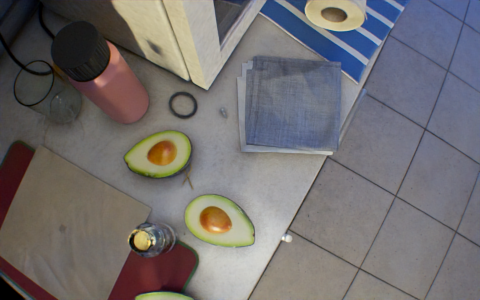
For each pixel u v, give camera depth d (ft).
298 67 1.831
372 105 4.566
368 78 4.639
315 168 1.757
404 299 4.092
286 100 1.791
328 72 1.812
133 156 1.684
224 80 1.844
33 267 1.641
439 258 4.184
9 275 1.632
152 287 1.635
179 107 1.816
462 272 4.142
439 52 4.730
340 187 4.365
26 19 1.922
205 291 1.645
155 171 1.651
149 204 1.724
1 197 1.713
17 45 1.900
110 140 1.784
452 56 4.725
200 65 1.491
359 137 4.485
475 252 4.189
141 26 1.387
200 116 1.807
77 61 1.159
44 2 1.779
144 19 1.300
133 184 1.742
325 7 1.706
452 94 4.606
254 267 1.667
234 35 1.694
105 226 1.686
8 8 1.773
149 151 1.654
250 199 1.729
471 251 4.193
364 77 1.849
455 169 4.404
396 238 4.242
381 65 4.677
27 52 1.889
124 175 1.750
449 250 4.202
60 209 1.700
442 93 4.607
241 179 1.747
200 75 1.606
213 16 1.325
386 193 4.349
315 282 4.149
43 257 1.652
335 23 1.825
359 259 4.197
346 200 4.335
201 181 1.745
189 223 1.607
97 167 1.758
